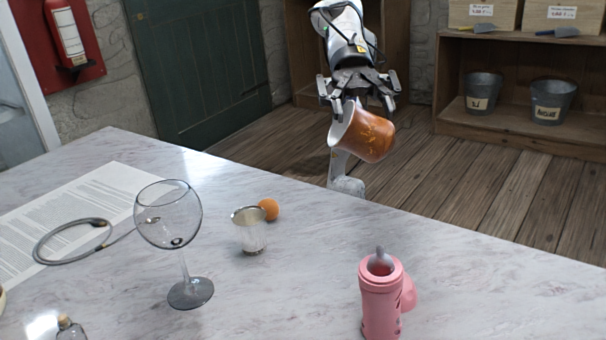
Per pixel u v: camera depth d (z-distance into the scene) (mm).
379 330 703
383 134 704
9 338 807
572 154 2581
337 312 791
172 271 925
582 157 2557
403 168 2662
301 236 987
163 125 2779
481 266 858
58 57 2167
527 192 2338
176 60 2769
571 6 2354
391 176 2597
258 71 3382
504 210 2224
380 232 974
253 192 1163
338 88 758
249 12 3175
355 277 862
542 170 2508
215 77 3058
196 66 2905
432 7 3105
